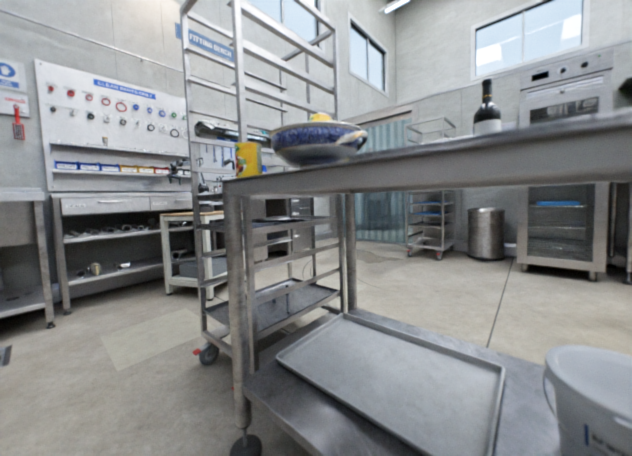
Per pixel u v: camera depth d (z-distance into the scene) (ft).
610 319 4.998
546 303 5.803
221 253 4.276
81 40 7.313
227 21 10.755
